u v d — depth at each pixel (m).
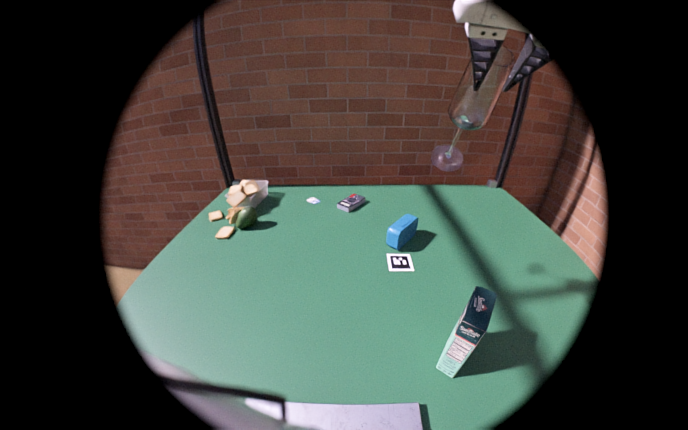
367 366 0.426
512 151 1.049
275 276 0.634
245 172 1.351
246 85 1.096
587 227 1.146
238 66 1.045
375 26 0.981
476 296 0.361
